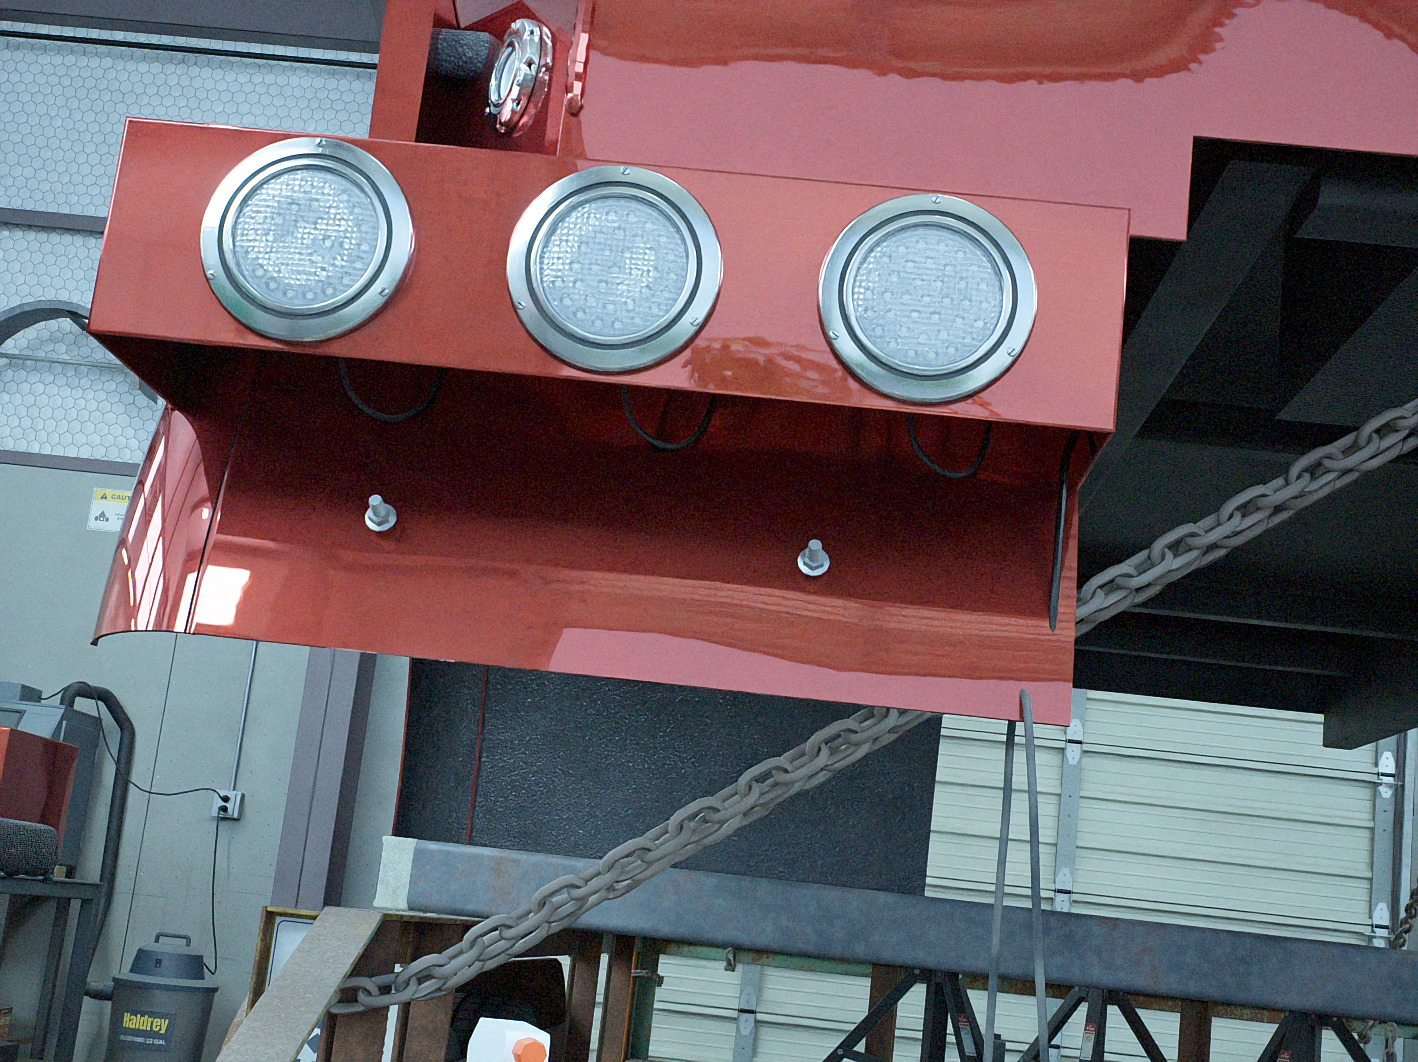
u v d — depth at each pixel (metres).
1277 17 1.321
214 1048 7.573
